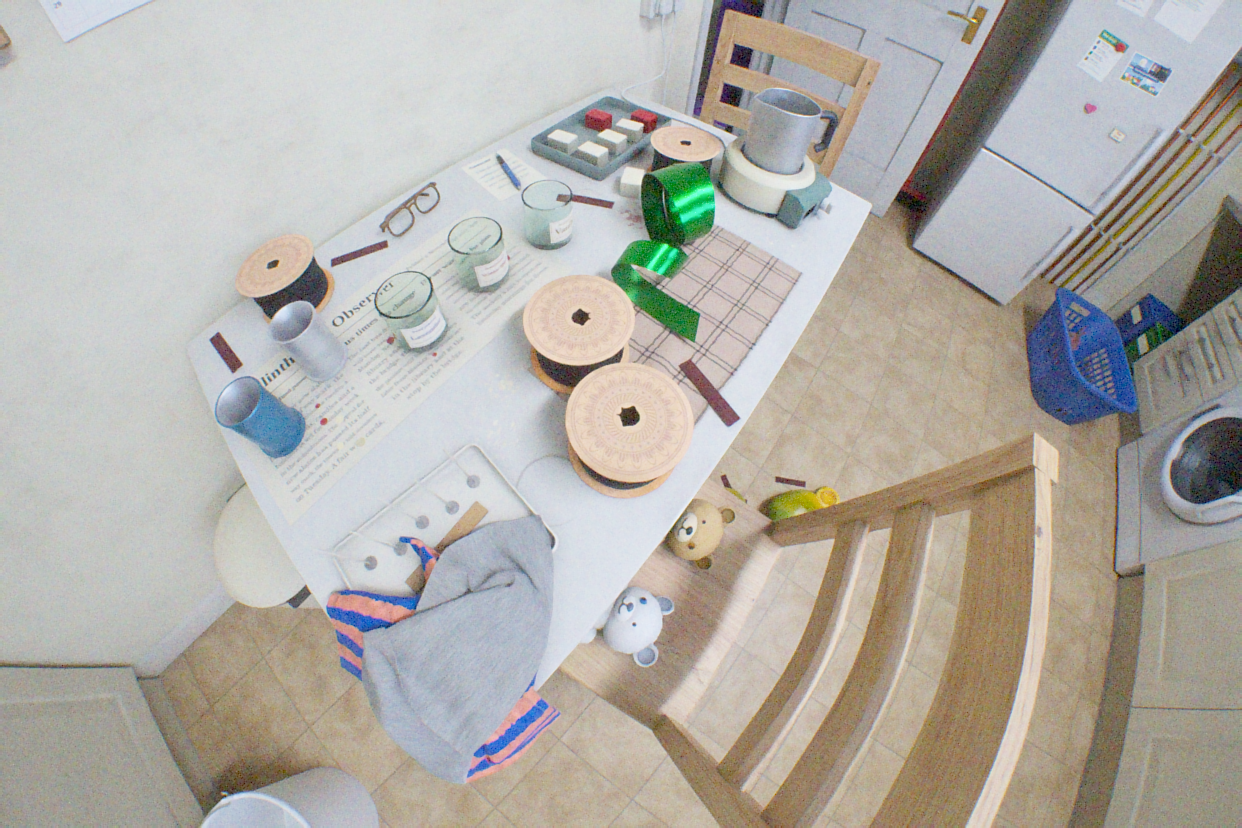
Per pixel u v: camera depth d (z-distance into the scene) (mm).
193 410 594
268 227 568
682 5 955
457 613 314
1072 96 955
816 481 1169
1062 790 561
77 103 280
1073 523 1027
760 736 328
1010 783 612
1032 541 219
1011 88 1187
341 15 473
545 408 491
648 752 765
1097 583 895
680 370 524
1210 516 632
